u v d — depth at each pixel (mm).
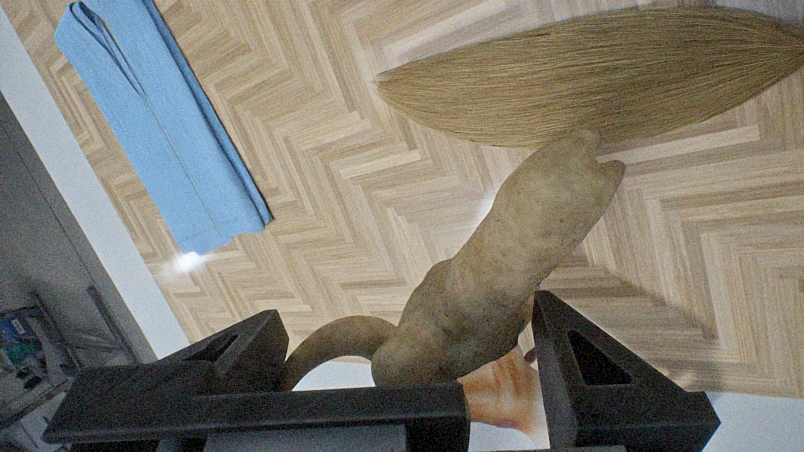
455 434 94
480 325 125
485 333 127
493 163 411
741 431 400
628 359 121
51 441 97
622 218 373
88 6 588
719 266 351
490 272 114
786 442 384
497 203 107
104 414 97
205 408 96
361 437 90
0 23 758
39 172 2773
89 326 3510
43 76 755
